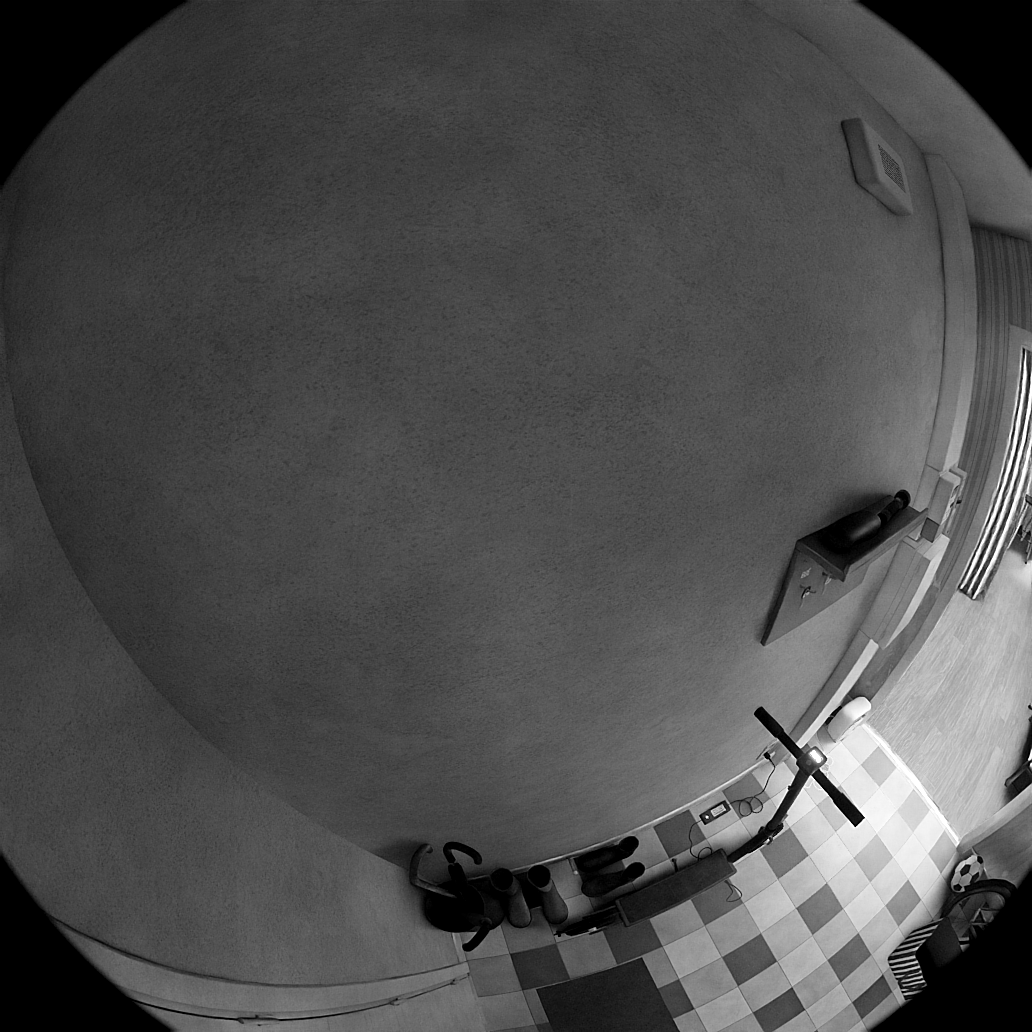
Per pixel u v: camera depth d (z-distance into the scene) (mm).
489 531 355
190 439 235
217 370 221
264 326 219
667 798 1077
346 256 215
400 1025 246
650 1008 473
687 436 366
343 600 347
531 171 214
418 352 266
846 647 963
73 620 208
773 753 1369
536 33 131
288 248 197
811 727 1182
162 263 158
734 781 1343
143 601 276
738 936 680
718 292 299
